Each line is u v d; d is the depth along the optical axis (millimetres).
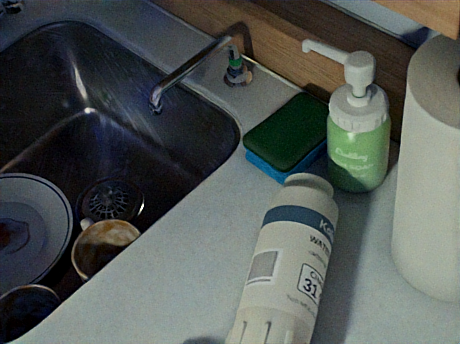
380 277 726
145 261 767
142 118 1059
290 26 855
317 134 802
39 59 1049
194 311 726
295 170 797
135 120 1080
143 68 968
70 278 969
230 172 824
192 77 920
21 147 1095
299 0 934
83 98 1126
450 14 544
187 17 974
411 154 595
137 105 1046
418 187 608
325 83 848
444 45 581
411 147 590
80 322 733
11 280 966
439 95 551
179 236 781
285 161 785
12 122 1066
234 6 887
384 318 700
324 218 705
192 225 787
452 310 697
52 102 1101
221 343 703
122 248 946
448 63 569
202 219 791
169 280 750
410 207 637
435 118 539
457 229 616
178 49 953
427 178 590
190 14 964
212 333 710
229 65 899
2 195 1054
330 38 886
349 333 695
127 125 1102
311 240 686
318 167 815
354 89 706
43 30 1029
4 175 1066
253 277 673
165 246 775
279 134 807
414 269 693
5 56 1008
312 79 862
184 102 943
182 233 783
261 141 804
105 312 737
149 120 1047
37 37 1029
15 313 884
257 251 694
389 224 761
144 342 712
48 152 1104
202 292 738
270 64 905
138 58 970
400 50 862
